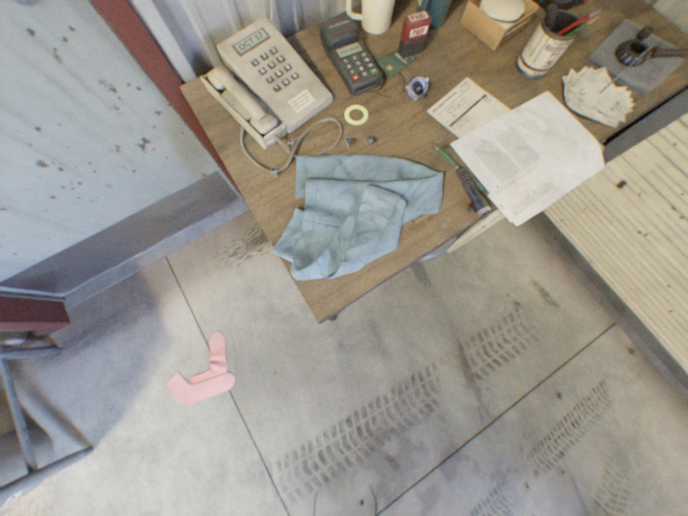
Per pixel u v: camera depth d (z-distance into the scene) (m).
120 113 0.725
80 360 1.155
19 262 0.939
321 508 1.025
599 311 1.231
